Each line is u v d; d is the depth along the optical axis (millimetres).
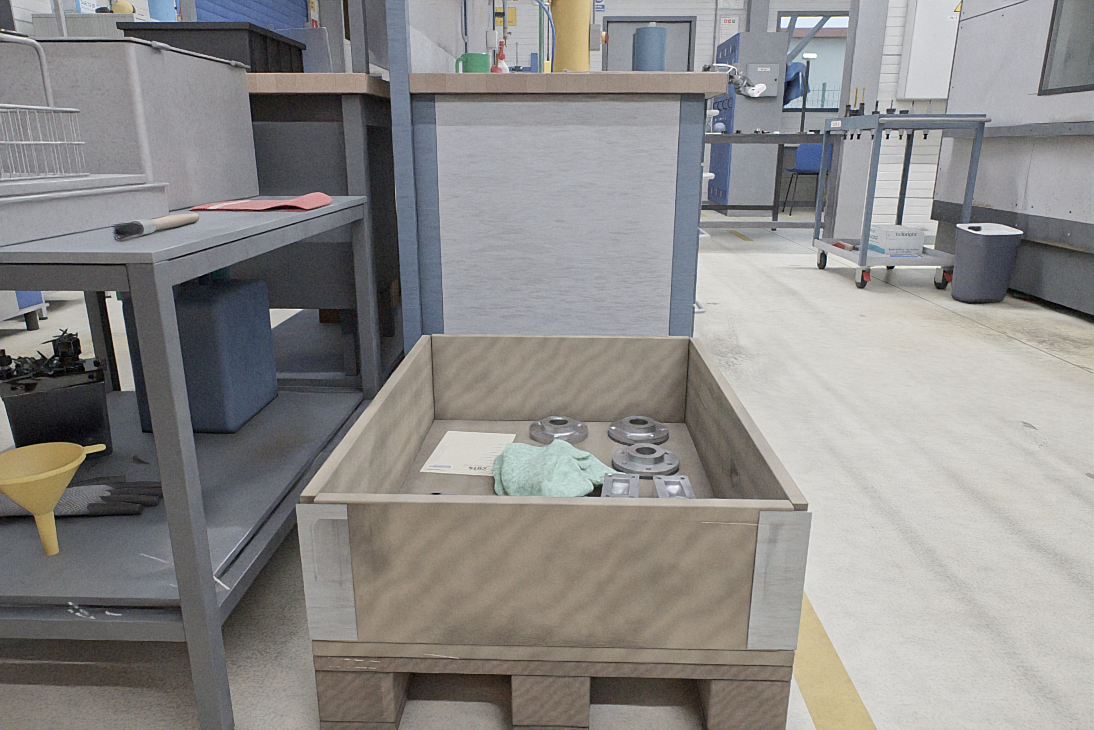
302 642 1154
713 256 5116
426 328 1731
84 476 1256
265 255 1739
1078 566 1365
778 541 870
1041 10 3480
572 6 4274
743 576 886
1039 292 3521
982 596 1274
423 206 1651
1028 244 3609
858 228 5668
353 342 1814
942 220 4381
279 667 1099
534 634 918
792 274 4415
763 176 7792
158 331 790
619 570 889
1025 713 1012
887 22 5301
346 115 1601
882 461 1816
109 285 779
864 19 5254
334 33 8584
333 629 924
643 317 1708
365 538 887
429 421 1618
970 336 2997
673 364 1623
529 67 8749
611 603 902
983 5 3969
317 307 1771
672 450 1513
